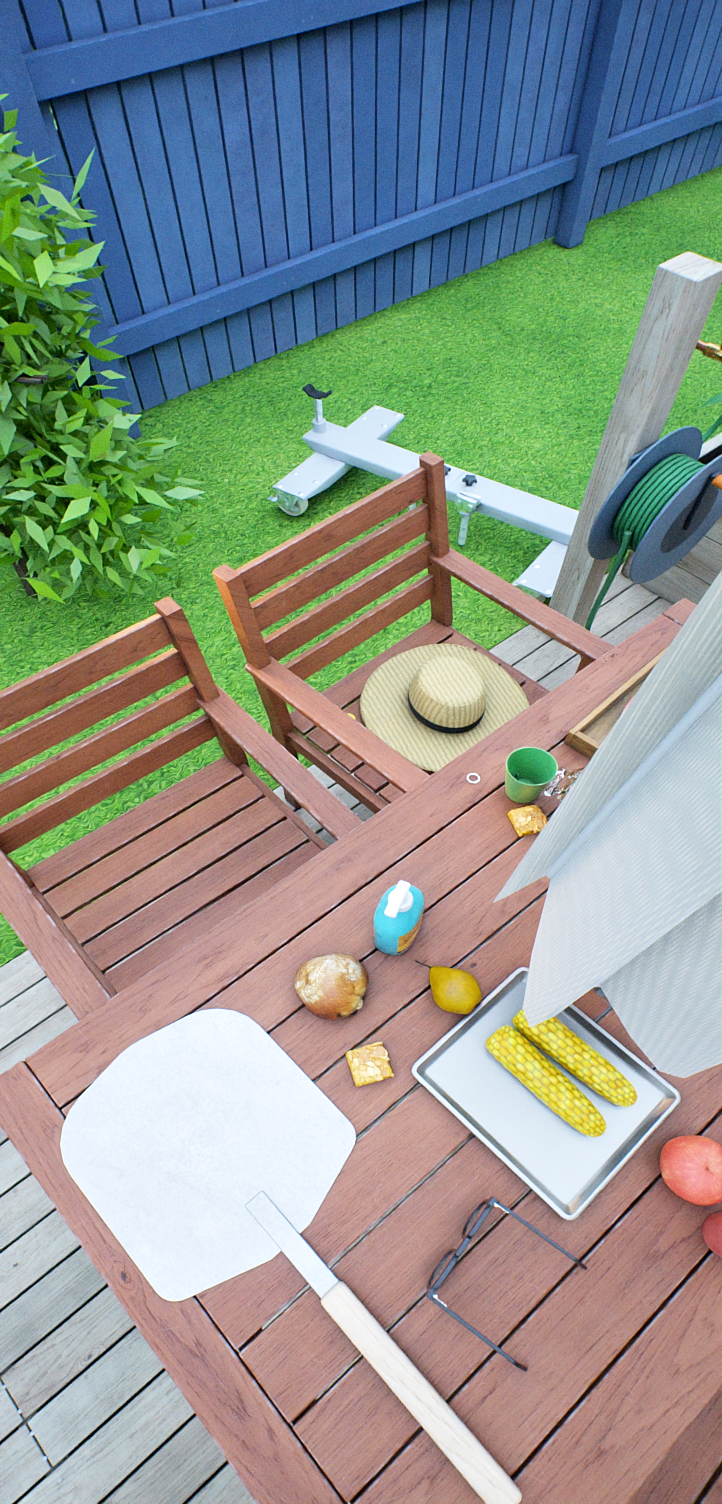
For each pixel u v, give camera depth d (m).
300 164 2.748
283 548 1.418
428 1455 0.840
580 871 0.768
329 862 1.227
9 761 1.329
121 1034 1.086
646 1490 1.036
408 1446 0.845
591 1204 0.968
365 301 3.366
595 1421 0.854
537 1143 1.004
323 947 1.152
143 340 2.796
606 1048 1.067
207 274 2.821
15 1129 1.021
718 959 0.635
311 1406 0.871
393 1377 0.861
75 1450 1.411
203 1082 1.048
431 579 1.776
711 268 1.443
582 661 1.606
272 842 1.569
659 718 0.557
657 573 1.961
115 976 1.423
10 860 1.469
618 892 0.654
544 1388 0.870
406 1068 1.058
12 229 1.417
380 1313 0.909
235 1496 1.354
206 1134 1.013
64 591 2.201
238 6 2.252
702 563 2.311
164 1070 1.056
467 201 3.271
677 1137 0.973
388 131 2.870
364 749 1.437
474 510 2.517
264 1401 0.866
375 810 1.658
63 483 2.055
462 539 2.617
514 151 3.299
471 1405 0.863
